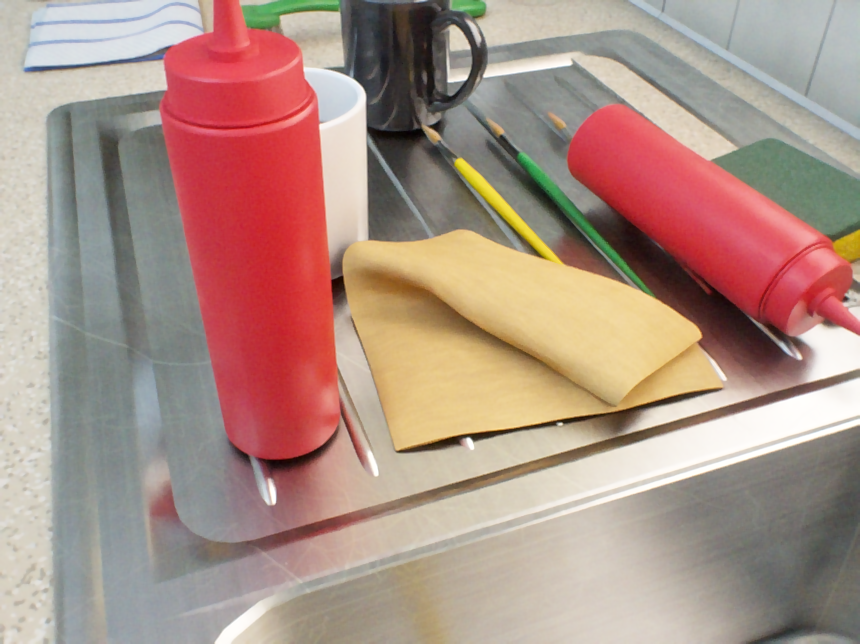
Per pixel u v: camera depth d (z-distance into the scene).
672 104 0.638
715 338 0.429
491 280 0.410
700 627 0.435
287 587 0.307
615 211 0.525
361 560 0.316
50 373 0.399
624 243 0.497
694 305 0.450
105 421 0.372
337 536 0.325
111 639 0.291
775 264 0.400
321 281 0.318
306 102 0.276
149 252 0.487
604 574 0.374
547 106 0.644
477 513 0.334
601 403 0.389
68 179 0.538
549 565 0.354
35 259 0.474
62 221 0.498
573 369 0.382
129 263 0.474
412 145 0.593
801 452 0.374
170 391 0.397
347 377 0.405
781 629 0.471
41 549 0.322
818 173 0.489
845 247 0.459
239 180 0.272
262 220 0.283
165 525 0.332
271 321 0.310
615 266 0.476
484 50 0.556
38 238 0.491
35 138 0.590
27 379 0.397
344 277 0.443
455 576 0.335
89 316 0.430
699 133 0.601
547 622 0.379
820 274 0.392
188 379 0.403
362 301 0.443
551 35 0.750
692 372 0.401
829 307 0.400
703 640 0.445
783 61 0.650
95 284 0.452
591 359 0.379
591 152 0.487
